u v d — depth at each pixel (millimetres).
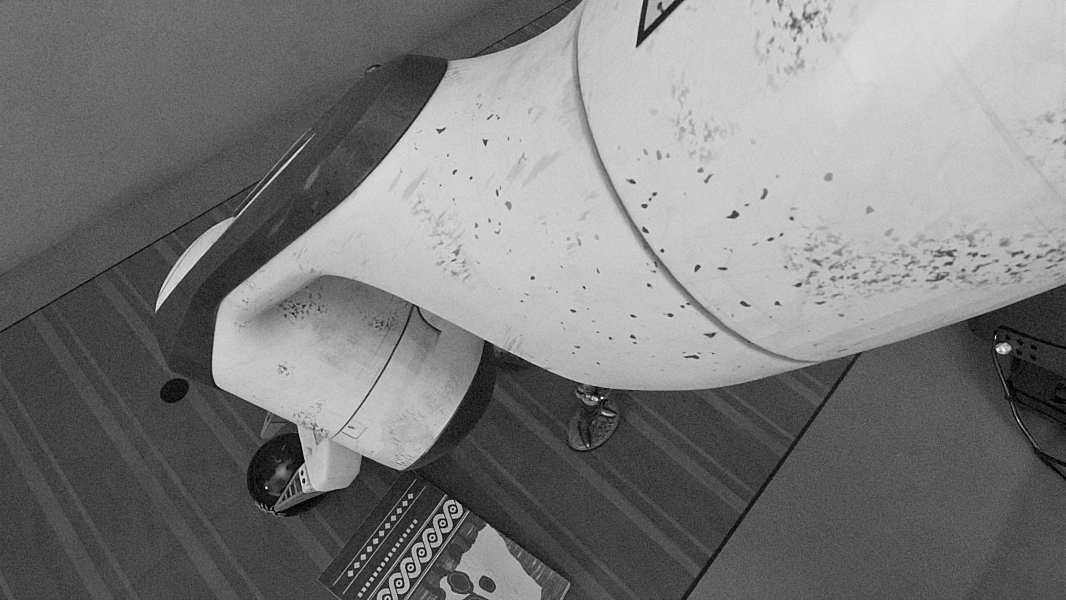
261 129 998
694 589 559
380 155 157
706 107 95
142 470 625
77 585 561
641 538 585
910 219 87
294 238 190
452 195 146
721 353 127
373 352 302
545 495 609
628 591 557
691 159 100
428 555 557
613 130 110
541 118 128
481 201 141
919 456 634
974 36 72
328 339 293
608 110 111
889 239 90
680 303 118
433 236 153
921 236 88
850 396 674
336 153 161
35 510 601
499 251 141
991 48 71
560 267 131
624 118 108
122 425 654
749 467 626
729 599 554
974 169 79
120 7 752
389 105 159
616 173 112
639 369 146
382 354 304
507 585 542
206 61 867
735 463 628
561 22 143
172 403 669
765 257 101
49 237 851
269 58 935
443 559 555
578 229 123
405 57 171
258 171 889
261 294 234
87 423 655
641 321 127
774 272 102
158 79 834
